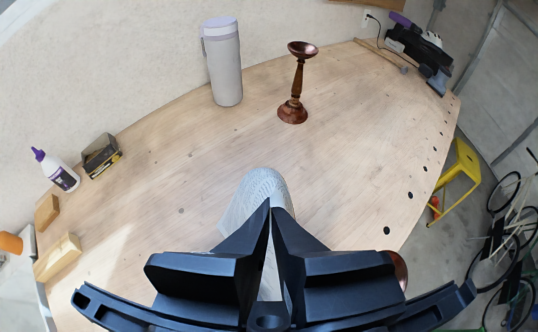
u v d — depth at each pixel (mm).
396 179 379
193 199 366
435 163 400
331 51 671
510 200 685
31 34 129
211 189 377
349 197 363
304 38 620
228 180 386
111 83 357
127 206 356
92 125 391
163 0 286
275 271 146
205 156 415
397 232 318
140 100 450
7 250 221
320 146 425
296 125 455
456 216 1140
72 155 392
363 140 434
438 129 470
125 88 394
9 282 219
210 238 329
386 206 348
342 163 402
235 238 80
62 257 251
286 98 504
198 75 512
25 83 179
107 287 265
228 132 446
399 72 639
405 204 347
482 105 1236
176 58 429
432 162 401
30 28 119
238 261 52
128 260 300
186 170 398
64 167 324
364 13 644
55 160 295
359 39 732
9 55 111
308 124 457
